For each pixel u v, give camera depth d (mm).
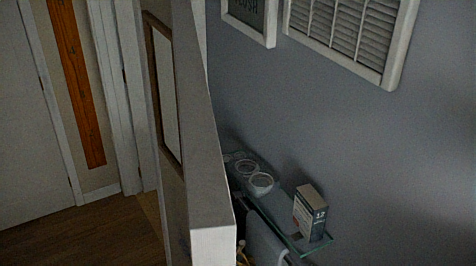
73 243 2848
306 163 884
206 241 308
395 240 710
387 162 674
